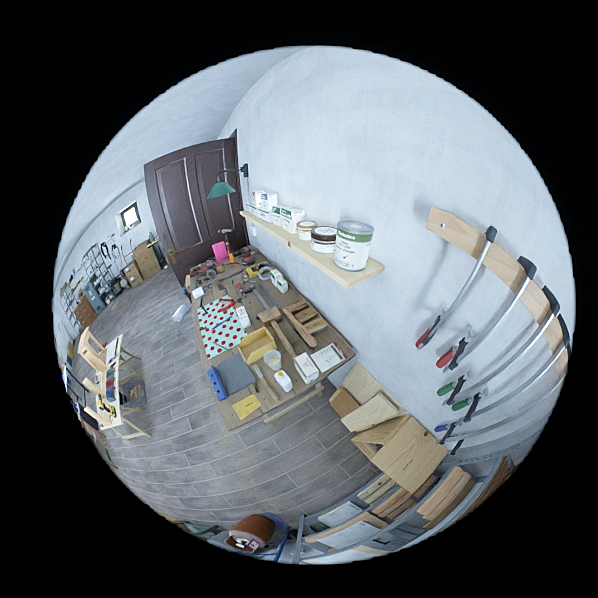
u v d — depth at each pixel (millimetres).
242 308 850
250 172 965
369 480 738
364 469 826
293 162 558
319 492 685
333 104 240
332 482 757
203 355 729
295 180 615
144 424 755
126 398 837
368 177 360
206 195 1143
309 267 870
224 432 1009
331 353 778
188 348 1573
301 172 558
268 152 659
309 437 1063
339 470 840
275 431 1084
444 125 98
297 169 564
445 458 418
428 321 414
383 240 435
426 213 290
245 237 1771
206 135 1073
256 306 988
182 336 1680
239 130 776
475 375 294
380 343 645
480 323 264
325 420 1171
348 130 294
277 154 610
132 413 761
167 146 744
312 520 399
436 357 422
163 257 3143
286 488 704
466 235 178
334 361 748
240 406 573
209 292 1079
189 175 877
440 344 396
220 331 844
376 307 585
